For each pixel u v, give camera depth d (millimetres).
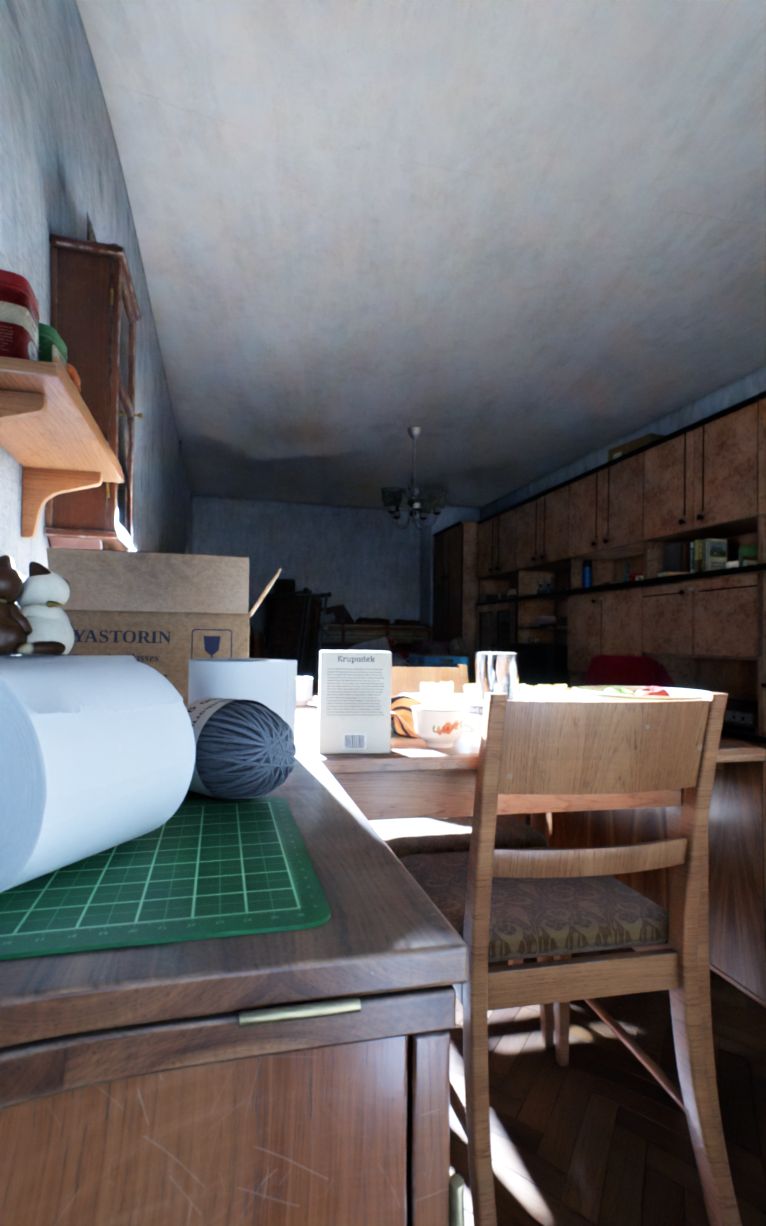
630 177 2295
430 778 965
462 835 1436
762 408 3268
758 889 1049
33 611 559
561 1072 1353
